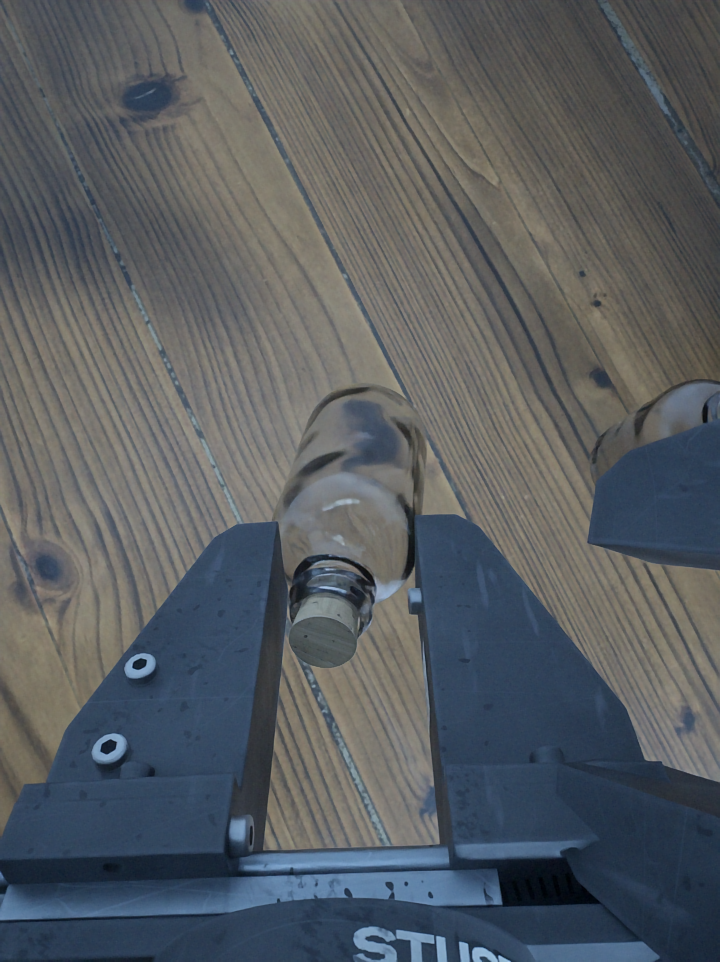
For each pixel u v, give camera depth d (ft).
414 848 0.381
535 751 0.385
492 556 0.535
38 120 1.110
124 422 1.033
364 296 1.087
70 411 1.031
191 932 0.310
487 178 1.134
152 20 1.152
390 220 1.112
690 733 0.997
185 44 1.148
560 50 1.183
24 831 0.359
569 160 1.147
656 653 1.014
